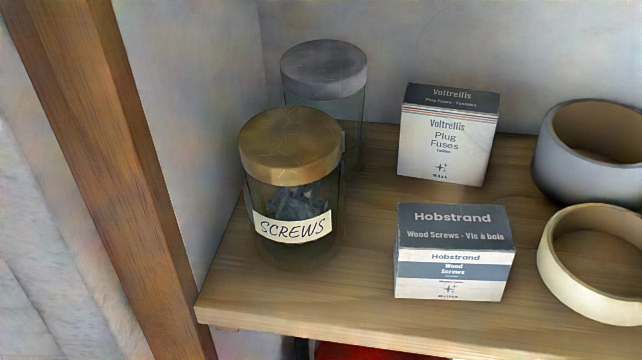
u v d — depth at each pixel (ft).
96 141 0.922
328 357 1.844
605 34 1.388
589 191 1.319
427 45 1.492
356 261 1.291
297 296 1.225
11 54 0.770
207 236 1.293
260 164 1.075
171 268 1.128
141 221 1.043
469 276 1.146
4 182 0.839
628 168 1.262
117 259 1.140
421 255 1.112
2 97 0.753
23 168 0.816
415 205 1.187
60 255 0.949
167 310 1.239
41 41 0.805
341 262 1.290
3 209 0.880
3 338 1.205
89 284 1.009
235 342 1.604
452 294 1.190
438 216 1.162
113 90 0.843
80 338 1.128
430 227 1.140
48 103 0.884
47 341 1.198
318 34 1.527
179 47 1.047
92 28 0.775
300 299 1.218
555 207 1.397
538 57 1.460
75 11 0.761
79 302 1.041
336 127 1.151
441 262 1.122
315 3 1.468
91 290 1.019
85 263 0.990
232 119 1.390
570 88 1.503
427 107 1.340
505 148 1.572
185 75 1.086
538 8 1.374
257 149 1.106
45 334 1.197
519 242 1.318
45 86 0.861
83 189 1.010
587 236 1.324
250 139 1.130
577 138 1.537
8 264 0.977
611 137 1.499
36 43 0.809
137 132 0.919
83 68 0.825
